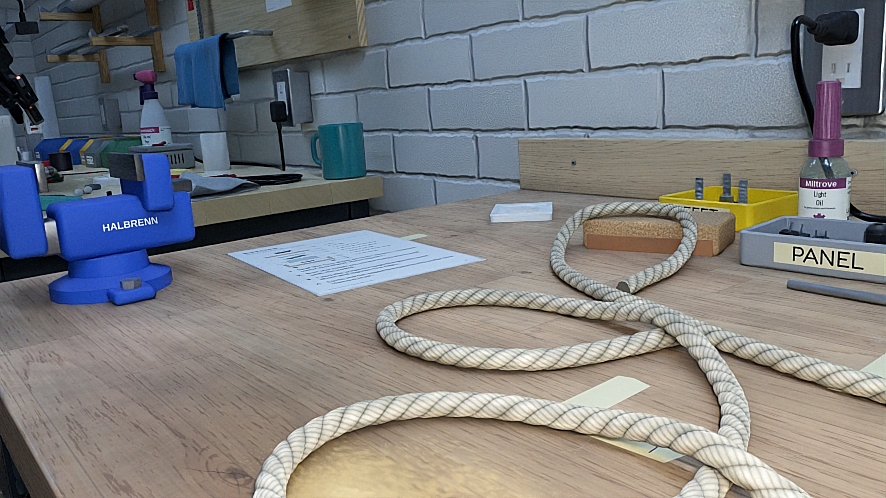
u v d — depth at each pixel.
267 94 1.663
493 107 1.089
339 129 1.277
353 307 0.480
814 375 0.311
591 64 0.934
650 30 0.858
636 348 0.356
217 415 0.324
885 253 0.449
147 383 0.368
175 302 0.523
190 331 0.451
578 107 0.963
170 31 2.067
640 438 0.254
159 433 0.309
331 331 0.433
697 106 0.828
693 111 0.833
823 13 0.658
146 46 2.248
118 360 0.406
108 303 0.533
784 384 0.317
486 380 0.343
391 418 0.298
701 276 0.500
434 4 1.153
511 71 1.047
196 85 1.730
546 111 1.008
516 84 1.044
